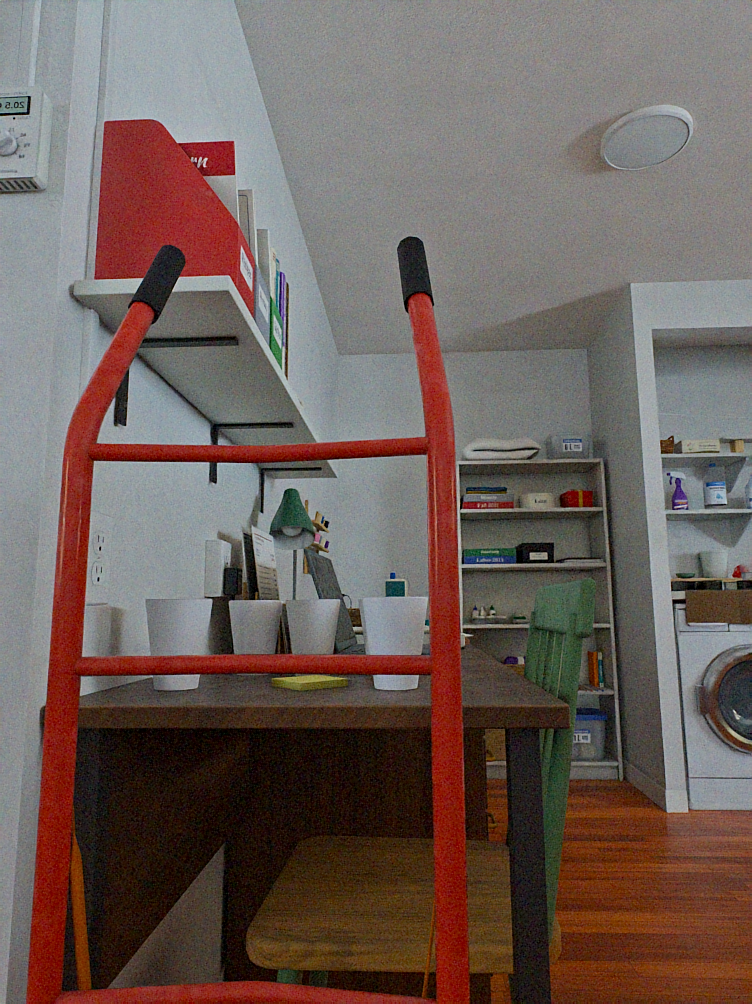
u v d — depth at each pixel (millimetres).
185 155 890
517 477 3808
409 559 3777
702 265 2970
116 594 952
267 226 2018
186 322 911
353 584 3771
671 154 2201
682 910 1867
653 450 2999
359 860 1064
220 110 1526
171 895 1001
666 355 3886
